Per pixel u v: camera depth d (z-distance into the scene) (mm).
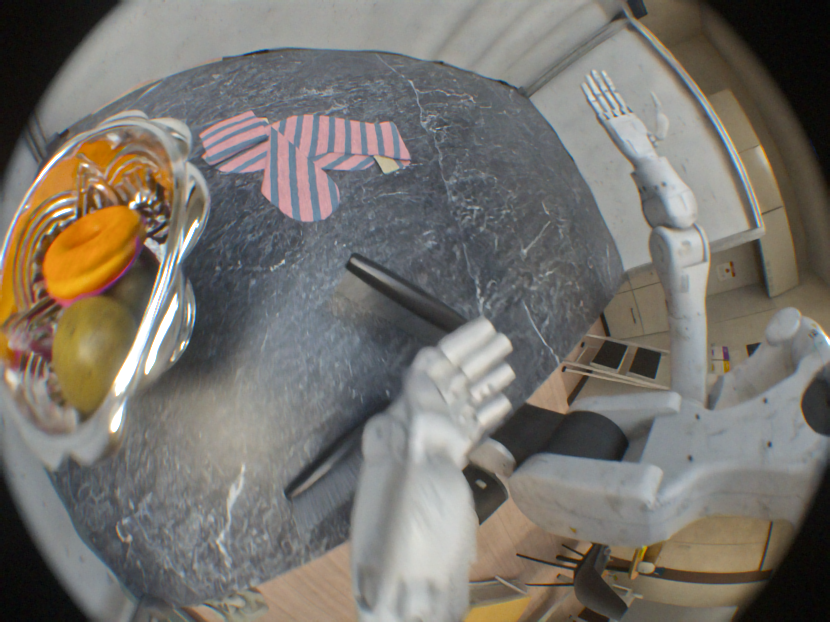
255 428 233
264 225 269
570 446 321
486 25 384
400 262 343
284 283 272
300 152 293
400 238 349
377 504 88
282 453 241
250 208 262
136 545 116
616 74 433
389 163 358
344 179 325
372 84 383
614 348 1478
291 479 239
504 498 686
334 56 356
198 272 227
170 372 198
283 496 230
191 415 203
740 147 493
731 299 1093
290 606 658
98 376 70
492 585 1057
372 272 219
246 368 240
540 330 453
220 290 237
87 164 65
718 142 278
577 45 447
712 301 1299
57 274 54
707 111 238
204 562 160
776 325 137
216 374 224
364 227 327
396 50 432
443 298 364
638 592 1171
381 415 275
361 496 94
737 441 114
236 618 467
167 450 180
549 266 505
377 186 347
